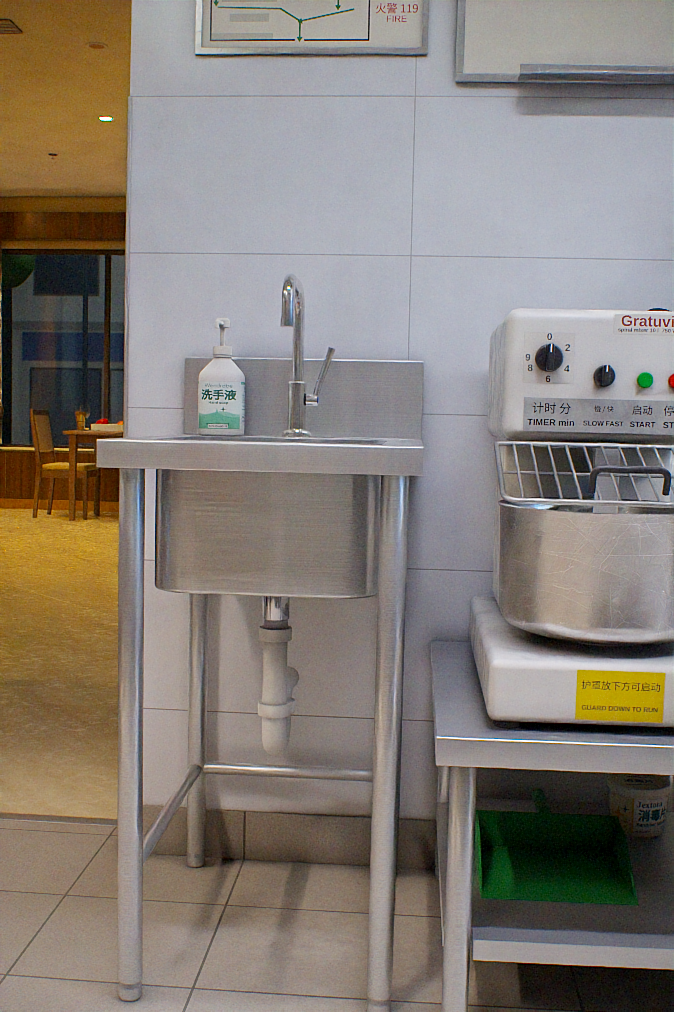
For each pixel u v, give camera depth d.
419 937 1.880
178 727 2.196
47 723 3.135
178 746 2.199
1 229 9.884
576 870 1.777
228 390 1.993
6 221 9.875
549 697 1.510
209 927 1.899
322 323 2.111
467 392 2.101
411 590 2.139
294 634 2.163
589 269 2.065
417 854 2.171
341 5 2.060
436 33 2.052
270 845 2.193
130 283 2.134
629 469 1.470
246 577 1.611
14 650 4.091
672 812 2.063
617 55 2.019
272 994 1.679
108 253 10.028
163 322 2.135
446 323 2.094
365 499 1.598
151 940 1.844
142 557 1.599
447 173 2.071
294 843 2.189
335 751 2.176
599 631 1.520
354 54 2.067
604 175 2.050
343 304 2.106
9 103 6.937
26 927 1.876
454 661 1.961
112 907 1.966
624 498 1.836
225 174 2.103
